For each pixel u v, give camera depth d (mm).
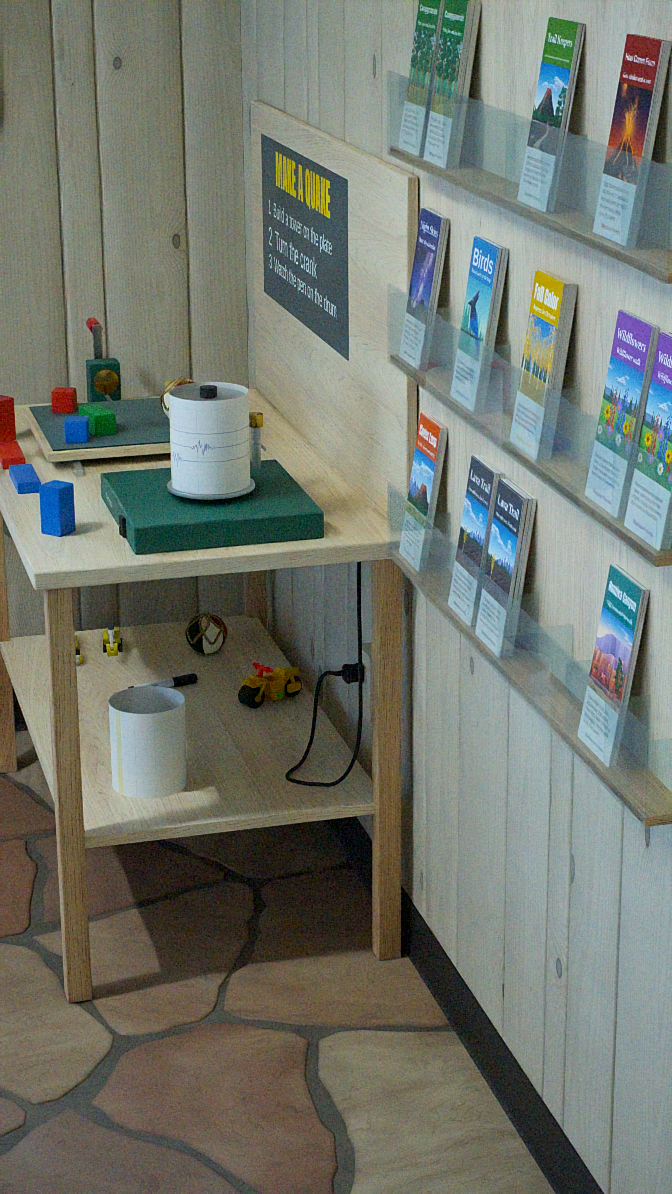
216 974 3666
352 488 3727
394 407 3449
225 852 4105
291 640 4395
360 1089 3328
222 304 4501
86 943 3554
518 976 3169
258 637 4383
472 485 3034
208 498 3469
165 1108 3283
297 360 4044
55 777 3459
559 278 2659
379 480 3573
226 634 4295
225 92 4368
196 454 3457
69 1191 3085
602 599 2649
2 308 4389
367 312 3551
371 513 3589
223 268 4478
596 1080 2888
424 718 3518
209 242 4454
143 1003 3578
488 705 3189
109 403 4153
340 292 3701
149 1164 3146
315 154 3781
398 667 3543
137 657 4282
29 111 4283
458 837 3405
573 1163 2998
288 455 3928
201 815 3591
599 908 2817
